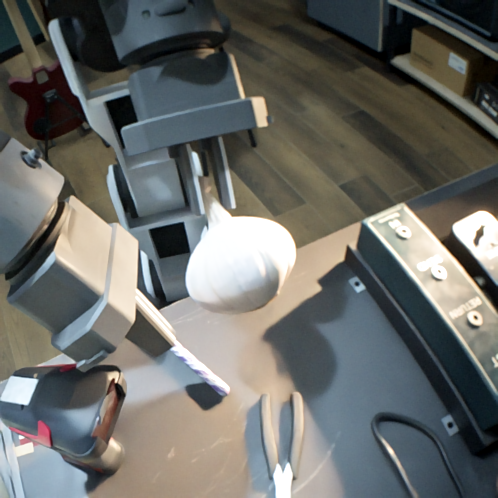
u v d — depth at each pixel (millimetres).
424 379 364
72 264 247
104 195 1831
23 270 260
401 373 378
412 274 337
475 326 290
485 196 363
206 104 280
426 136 1283
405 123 1350
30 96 1759
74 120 1961
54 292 255
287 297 470
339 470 372
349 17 1516
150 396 491
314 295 456
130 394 503
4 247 237
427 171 1229
